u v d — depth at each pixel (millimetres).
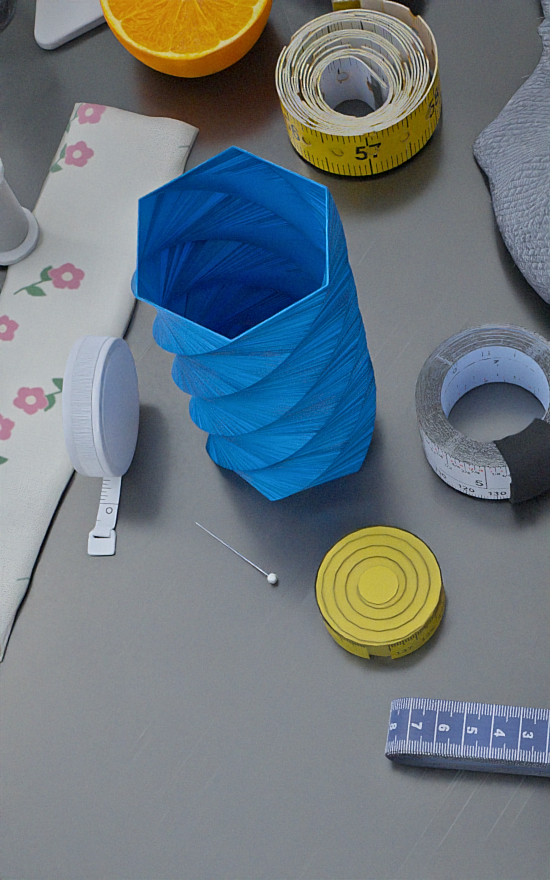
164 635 585
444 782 563
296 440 555
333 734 571
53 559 596
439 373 579
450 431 571
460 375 591
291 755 569
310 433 552
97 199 636
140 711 577
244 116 647
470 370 593
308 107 614
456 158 636
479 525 591
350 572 572
